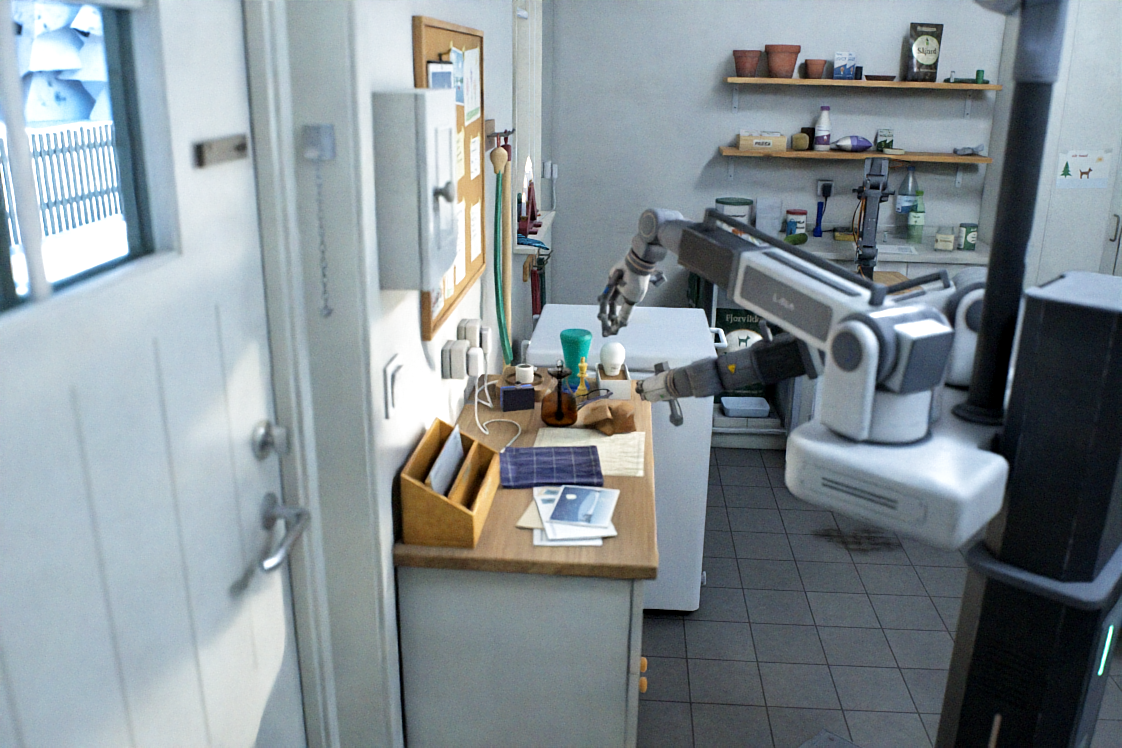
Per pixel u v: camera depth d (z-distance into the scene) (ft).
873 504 4.076
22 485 2.406
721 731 7.774
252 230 3.868
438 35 5.440
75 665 2.669
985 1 3.862
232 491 3.761
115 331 2.840
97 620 2.783
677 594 9.256
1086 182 11.666
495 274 7.601
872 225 11.533
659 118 13.721
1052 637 4.184
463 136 6.366
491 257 8.184
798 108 13.522
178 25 3.147
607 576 4.817
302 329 4.170
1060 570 4.173
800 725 7.848
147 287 3.024
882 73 13.278
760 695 8.233
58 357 2.548
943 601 9.722
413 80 5.037
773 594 9.846
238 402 3.793
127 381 2.921
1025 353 4.134
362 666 4.764
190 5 3.225
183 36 3.187
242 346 3.813
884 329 4.088
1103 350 3.853
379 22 4.317
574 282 14.586
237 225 3.716
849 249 12.660
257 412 3.997
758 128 13.654
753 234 4.960
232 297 3.696
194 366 3.386
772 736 7.716
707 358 5.648
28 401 2.421
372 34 4.210
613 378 7.350
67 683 2.629
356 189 4.026
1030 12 4.024
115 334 2.840
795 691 8.288
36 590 2.476
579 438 6.402
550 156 13.737
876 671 8.569
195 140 3.318
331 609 4.671
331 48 3.827
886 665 8.657
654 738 7.687
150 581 3.106
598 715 5.137
